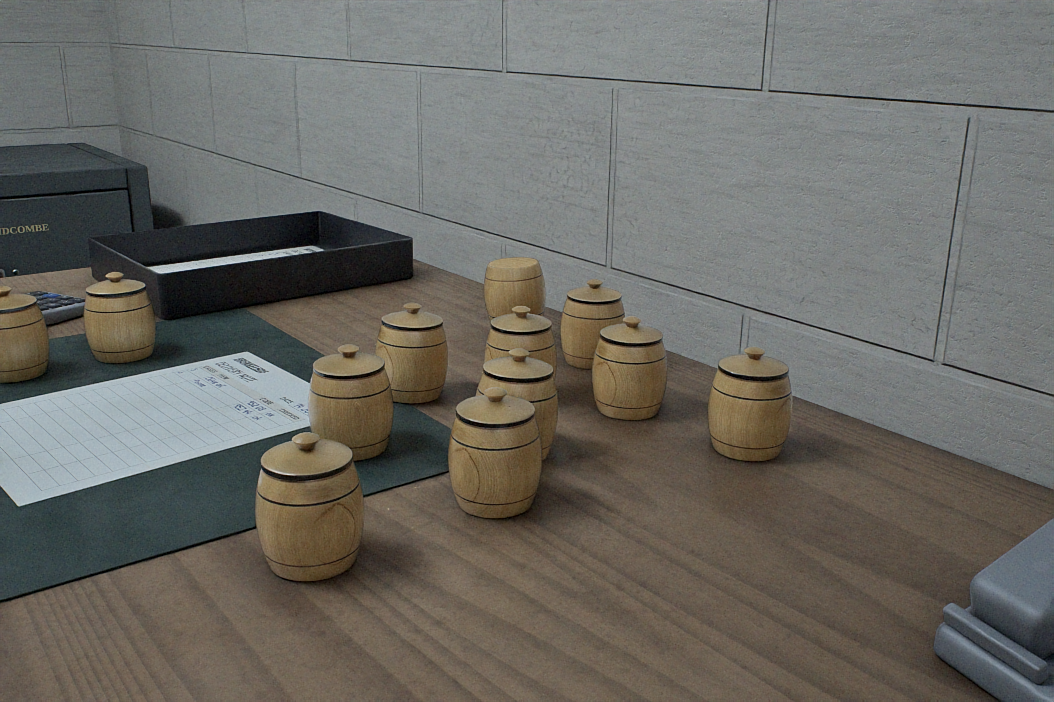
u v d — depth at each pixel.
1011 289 0.748
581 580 0.608
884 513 0.699
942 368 0.806
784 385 0.766
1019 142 0.724
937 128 0.773
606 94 1.068
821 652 0.541
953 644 0.523
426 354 0.868
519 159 1.213
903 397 0.840
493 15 1.204
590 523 0.678
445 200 1.365
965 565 0.632
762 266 0.937
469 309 1.188
